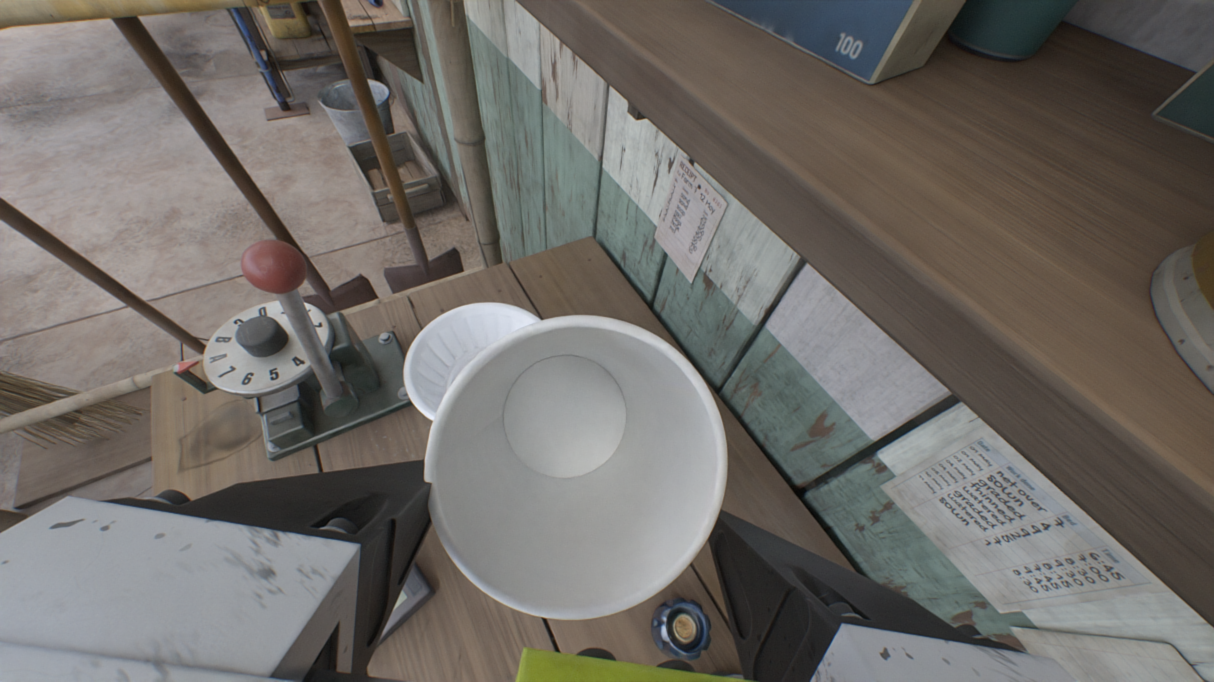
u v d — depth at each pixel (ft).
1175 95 0.465
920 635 0.257
